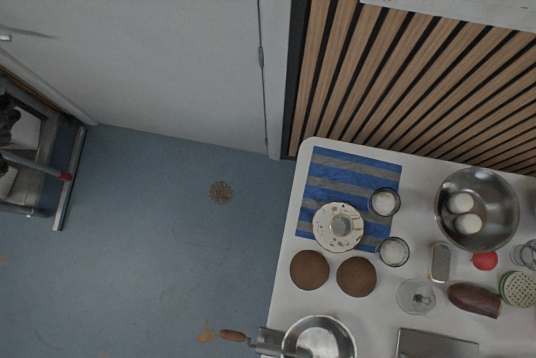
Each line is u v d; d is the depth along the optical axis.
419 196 1.311
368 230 1.296
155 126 1.955
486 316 1.261
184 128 1.890
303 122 1.524
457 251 1.288
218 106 1.498
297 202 1.309
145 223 2.039
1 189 1.836
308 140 1.337
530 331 1.255
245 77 1.200
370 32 0.850
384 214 1.261
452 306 1.265
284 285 1.274
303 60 1.025
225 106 1.484
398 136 1.436
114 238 2.029
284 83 1.145
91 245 2.024
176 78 1.310
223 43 1.024
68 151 2.089
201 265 2.010
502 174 1.321
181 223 2.038
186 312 1.980
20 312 1.981
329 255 1.286
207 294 1.991
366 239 1.292
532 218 1.302
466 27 0.774
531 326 1.257
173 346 1.959
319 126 1.534
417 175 1.321
